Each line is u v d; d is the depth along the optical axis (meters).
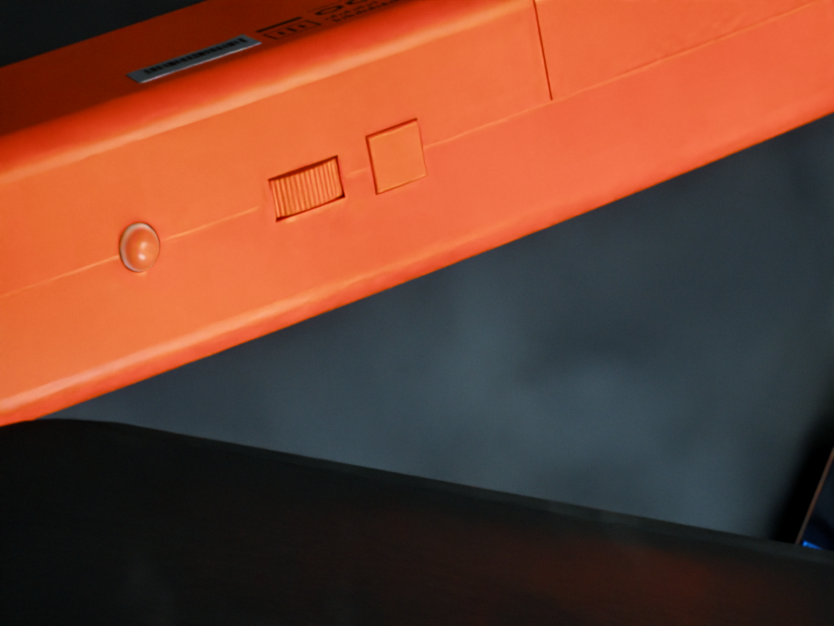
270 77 0.240
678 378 0.323
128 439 0.051
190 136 0.237
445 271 0.315
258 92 0.240
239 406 0.318
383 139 0.245
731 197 0.317
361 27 0.245
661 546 0.051
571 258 0.317
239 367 0.316
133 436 0.051
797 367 0.324
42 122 0.236
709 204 0.317
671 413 0.324
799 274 0.321
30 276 0.233
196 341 0.242
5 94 0.262
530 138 0.254
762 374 0.324
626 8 0.257
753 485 0.328
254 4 0.280
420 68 0.247
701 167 0.315
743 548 0.053
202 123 0.238
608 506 0.327
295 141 0.242
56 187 0.233
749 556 0.052
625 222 0.316
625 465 0.325
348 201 0.246
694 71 0.262
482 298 0.317
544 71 0.253
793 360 0.324
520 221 0.256
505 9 0.250
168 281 0.239
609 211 0.315
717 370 0.323
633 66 0.258
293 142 0.242
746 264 0.319
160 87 0.239
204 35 0.266
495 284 0.317
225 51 0.249
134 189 0.236
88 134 0.234
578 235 0.316
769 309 0.322
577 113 0.256
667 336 0.321
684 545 0.052
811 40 0.270
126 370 0.240
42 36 0.302
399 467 0.322
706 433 0.325
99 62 0.267
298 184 0.242
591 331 0.320
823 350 0.324
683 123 0.263
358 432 0.320
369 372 0.318
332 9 0.259
